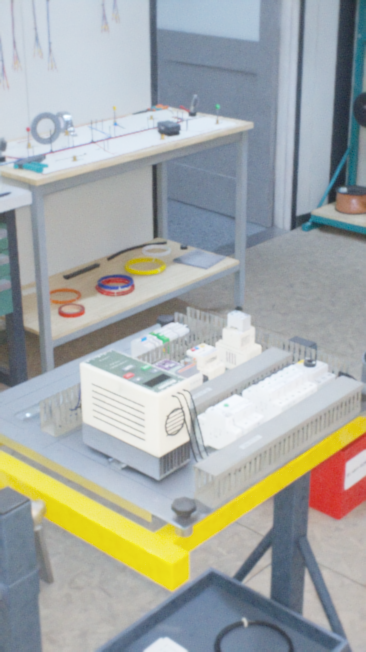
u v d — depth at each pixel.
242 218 4.387
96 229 4.469
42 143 3.863
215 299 4.690
